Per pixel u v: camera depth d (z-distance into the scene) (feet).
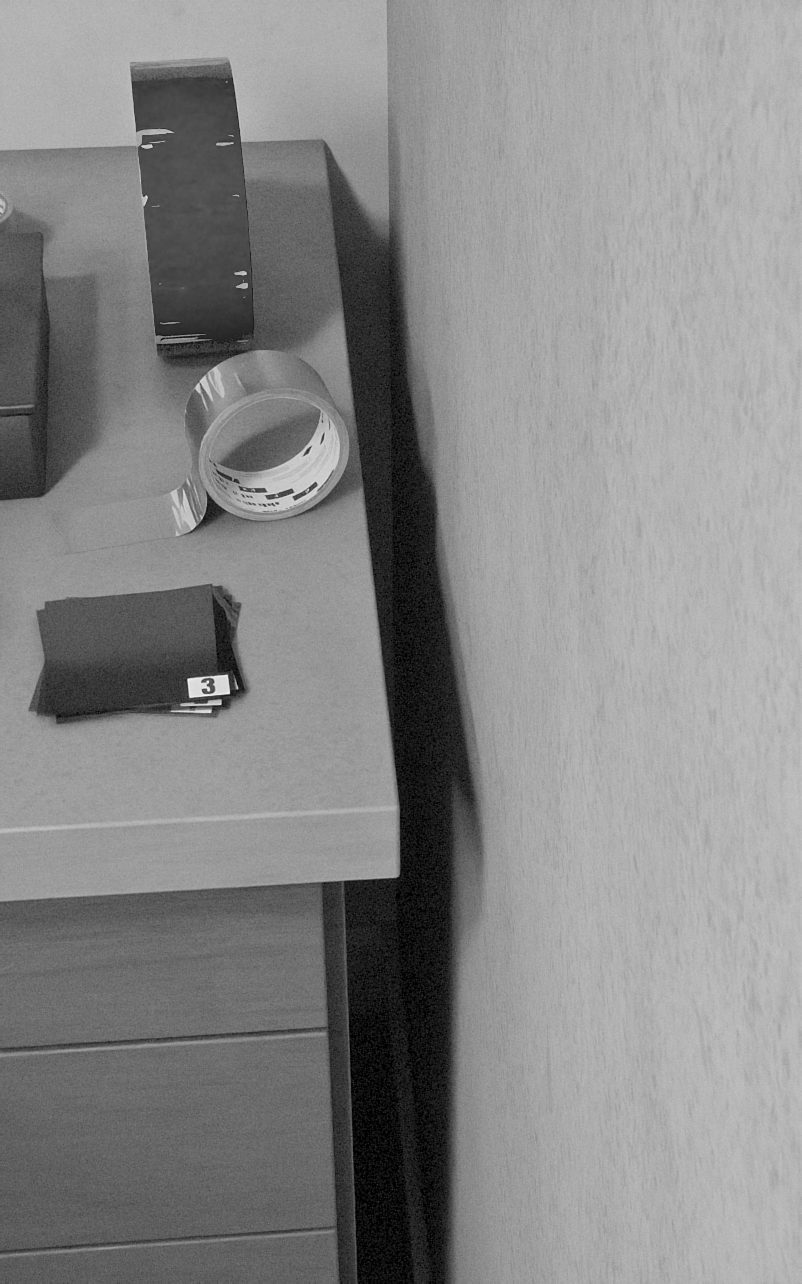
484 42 2.209
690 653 1.249
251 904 2.665
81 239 3.613
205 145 2.957
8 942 2.670
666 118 1.237
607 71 1.438
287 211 3.708
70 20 3.795
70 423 3.098
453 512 2.927
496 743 2.478
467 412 2.631
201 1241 3.119
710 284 1.138
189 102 2.981
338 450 2.845
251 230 3.643
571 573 1.751
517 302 2.035
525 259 1.954
